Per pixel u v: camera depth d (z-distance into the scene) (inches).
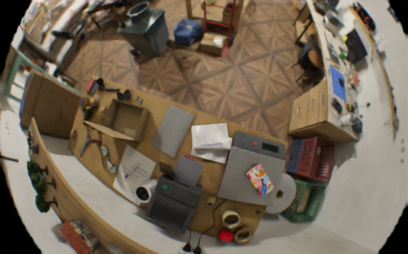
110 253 5.78
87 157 25.29
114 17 70.37
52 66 40.71
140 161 25.59
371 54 20.96
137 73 67.36
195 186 22.16
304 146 48.56
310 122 42.27
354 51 29.89
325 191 39.45
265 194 21.50
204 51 69.68
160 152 26.12
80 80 68.22
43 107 16.67
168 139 26.69
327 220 29.09
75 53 76.02
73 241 3.28
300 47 73.08
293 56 70.79
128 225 16.08
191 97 64.06
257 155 23.76
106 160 25.39
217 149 25.38
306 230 28.17
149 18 47.18
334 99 31.60
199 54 69.50
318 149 49.29
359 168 25.12
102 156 25.55
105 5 52.22
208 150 26.07
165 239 17.05
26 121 9.57
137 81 66.24
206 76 66.46
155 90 64.94
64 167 17.22
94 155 25.51
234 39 67.25
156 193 18.99
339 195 30.14
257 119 61.91
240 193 22.27
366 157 23.05
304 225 32.72
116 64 69.41
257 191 22.22
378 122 19.67
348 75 35.27
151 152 26.08
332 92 33.37
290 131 58.99
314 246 17.00
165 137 26.77
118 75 67.48
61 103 24.48
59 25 44.90
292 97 64.54
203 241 20.07
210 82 65.74
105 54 72.11
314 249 15.54
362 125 27.35
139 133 25.29
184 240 18.71
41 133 17.18
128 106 28.07
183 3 82.17
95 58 71.90
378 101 20.09
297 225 33.17
